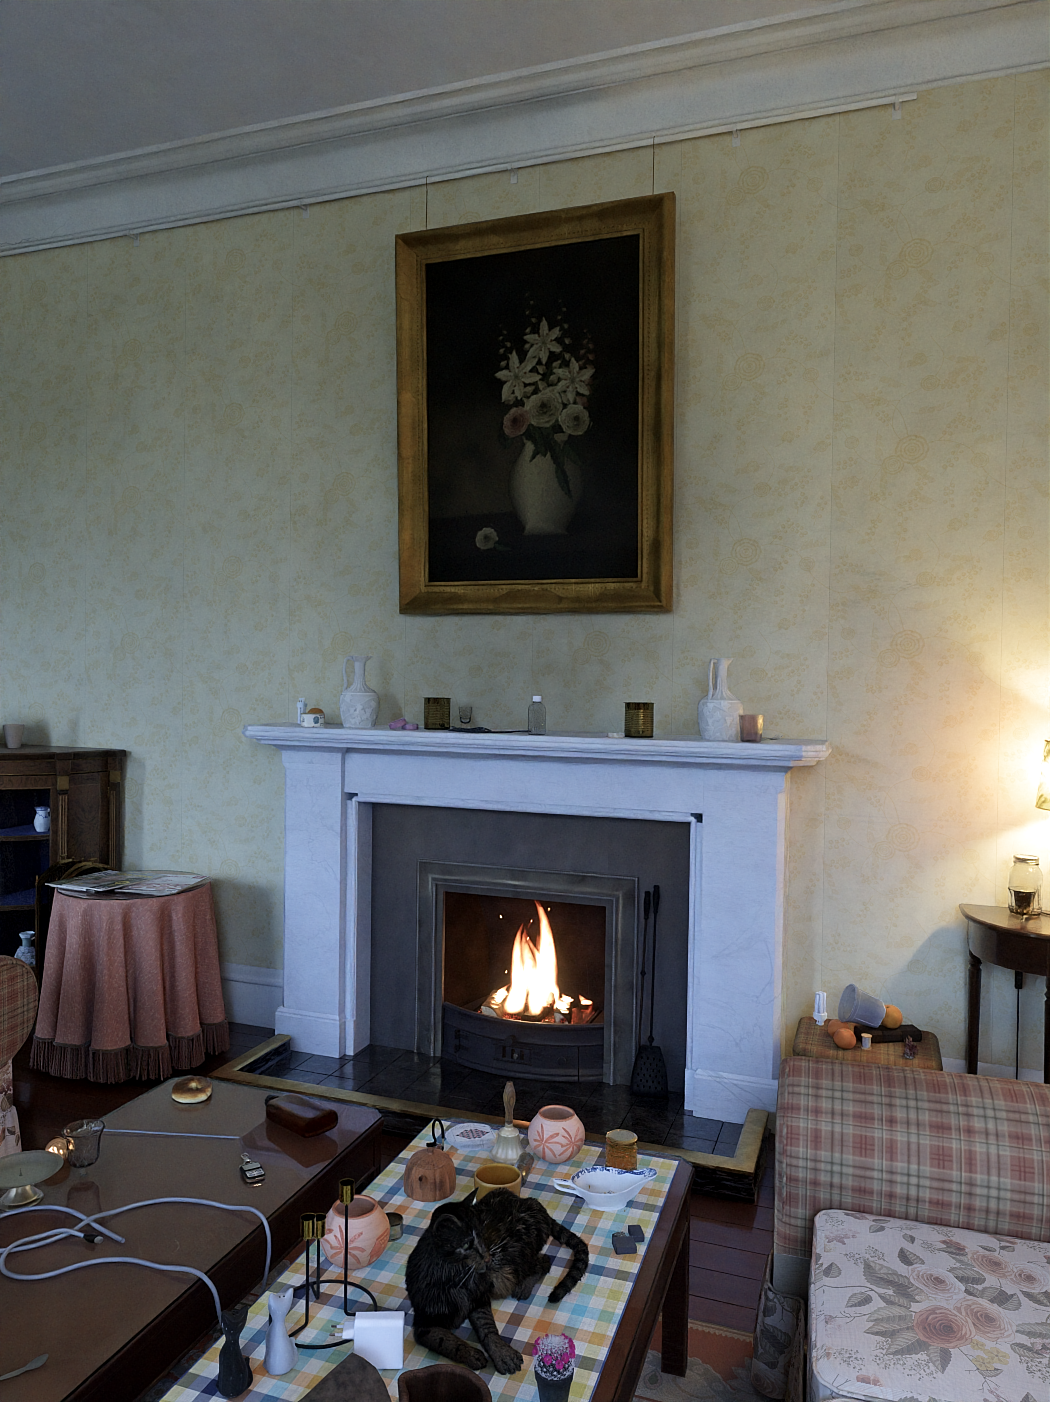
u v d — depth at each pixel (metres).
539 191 3.697
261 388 4.122
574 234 3.533
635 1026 3.544
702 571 3.510
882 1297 1.649
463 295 3.703
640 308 3.470
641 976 3.544
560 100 3.566
